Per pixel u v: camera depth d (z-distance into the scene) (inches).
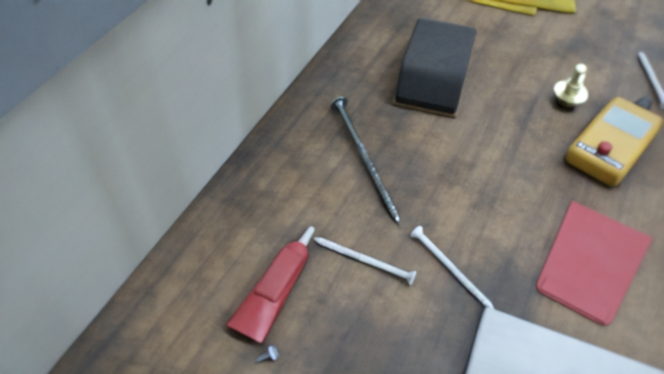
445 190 21.84
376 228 20.71
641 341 18.12
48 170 14.37
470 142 23.41
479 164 22.68
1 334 14.99
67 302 16.99
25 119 13.15
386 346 17.92
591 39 27.77
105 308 18.63
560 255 19.98
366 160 22.30
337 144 23.26
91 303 18.10
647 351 17.91
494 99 25.04
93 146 15.54
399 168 22.50
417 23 25.50
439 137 23.57
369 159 22.25
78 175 15.42
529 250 20.19
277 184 21.93
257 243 20.25
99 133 15.56
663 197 21.74
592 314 18.52
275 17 22.15
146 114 17.11
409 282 19.04
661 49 27.34
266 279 18.39
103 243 17.52
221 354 17.70
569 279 19.38
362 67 26.28
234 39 20.04
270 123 23.97
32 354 16.41
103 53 14.61
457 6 29.36
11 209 13.75
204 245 20.17
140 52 15.86
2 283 14.36
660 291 19.24
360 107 24.63
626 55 27.03
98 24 13.25
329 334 18.15
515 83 25.71
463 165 22.63
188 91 18.66
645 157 23.01
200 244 20.20
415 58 23.95
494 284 19.33
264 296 18.07
